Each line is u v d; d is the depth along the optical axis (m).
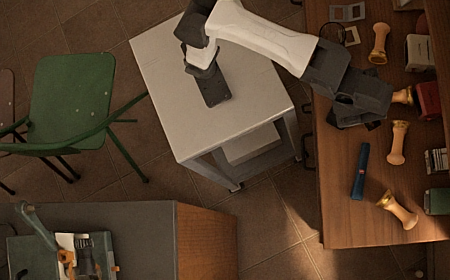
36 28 2.390
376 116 0.897
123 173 2.115
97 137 1.676
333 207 1.118
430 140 1.103
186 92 1.224
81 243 0.976
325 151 1.149
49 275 0.902
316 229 1.903
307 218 1.920
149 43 1.275
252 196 1.983
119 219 1.108
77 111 1.715
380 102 0.762
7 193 2.220
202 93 1.204
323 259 1.872
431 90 1.066
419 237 1.062
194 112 1.208
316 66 0.754
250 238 1.947
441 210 1.009
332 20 1.214
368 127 1.140
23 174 2.220
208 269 1.426
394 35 1.175
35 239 0.924
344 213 1.110
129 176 2.107
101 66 1.734
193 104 1.213
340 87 0.789
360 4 1.188
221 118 1.191
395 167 1.108
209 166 1.446
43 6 2.413
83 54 1.762
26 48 2.376
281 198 1.959
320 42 0.753
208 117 1.198
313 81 0.763
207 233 1.450
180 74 1.238
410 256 1.804
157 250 1.074
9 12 2.460
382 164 1.116
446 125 0.741
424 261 1.788
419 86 1.071
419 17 1.131
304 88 2.036
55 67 1.777
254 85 1.192
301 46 0.752
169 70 1.246
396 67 1.157
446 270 1.513
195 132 1.196
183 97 1.222
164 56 1.258
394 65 1.159
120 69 2.229
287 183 1.966
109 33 2.285
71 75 1.753
